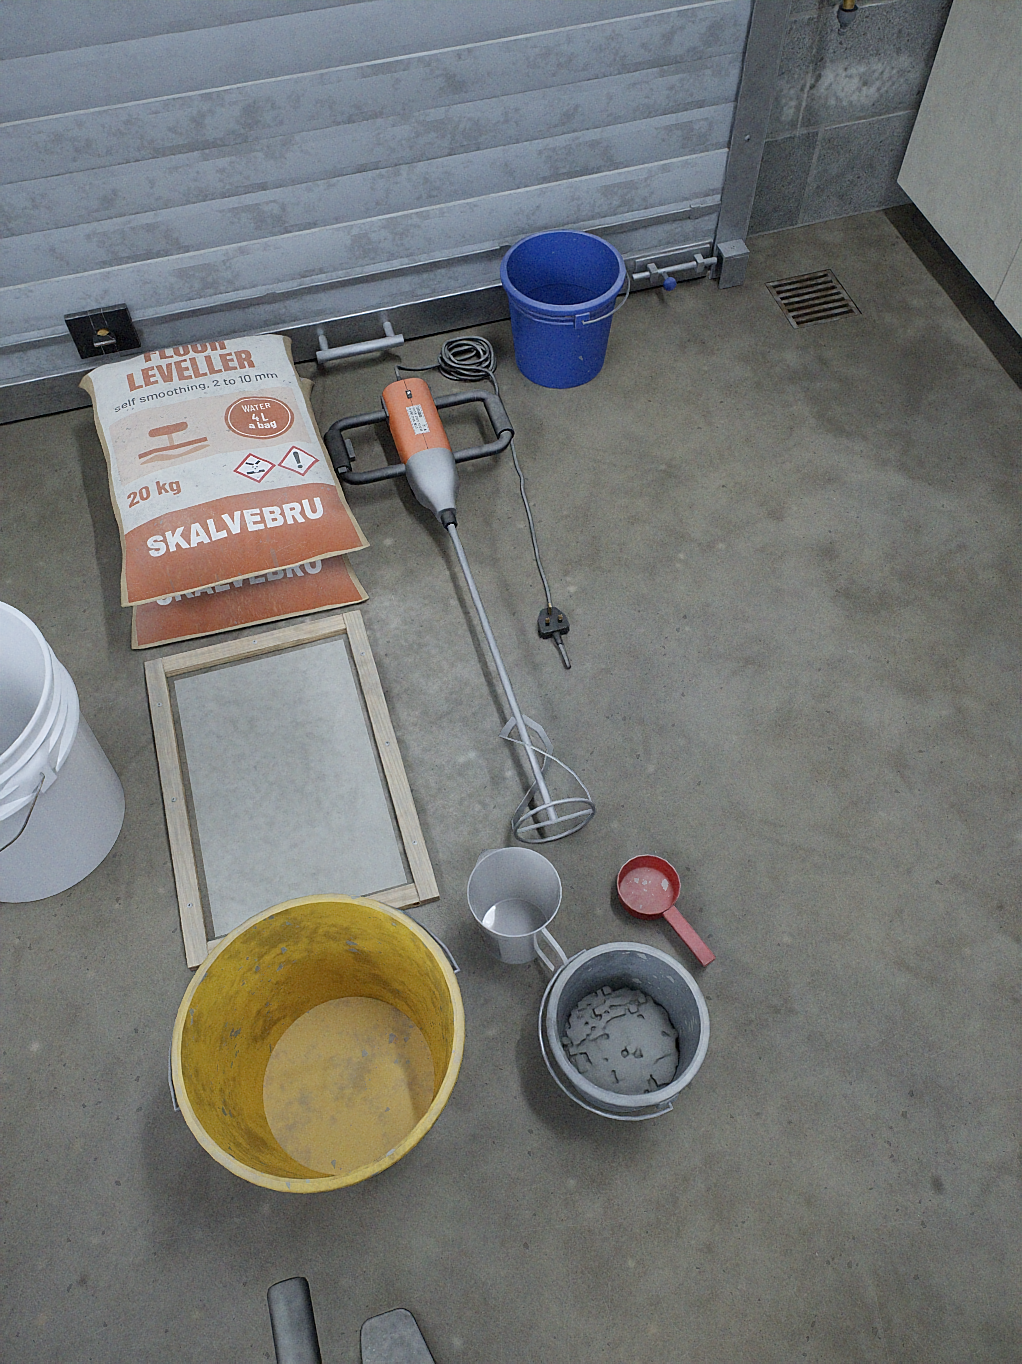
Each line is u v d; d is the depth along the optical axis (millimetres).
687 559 1915
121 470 1762
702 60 1936
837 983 1519
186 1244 1358
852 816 1652
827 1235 1355
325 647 1825
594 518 1967
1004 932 1554
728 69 1961
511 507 1983
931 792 1671
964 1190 1380
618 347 2203
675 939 1554
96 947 1559
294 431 1813
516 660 1808
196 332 2073
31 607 1878
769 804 1664
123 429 1806
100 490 2017
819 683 1777
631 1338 1300
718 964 1535
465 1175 1395
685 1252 1347
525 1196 1381
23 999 1522
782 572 1897
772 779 1686
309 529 1737
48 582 1906
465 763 1708
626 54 1883
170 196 1855
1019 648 1808
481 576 1901
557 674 1792
